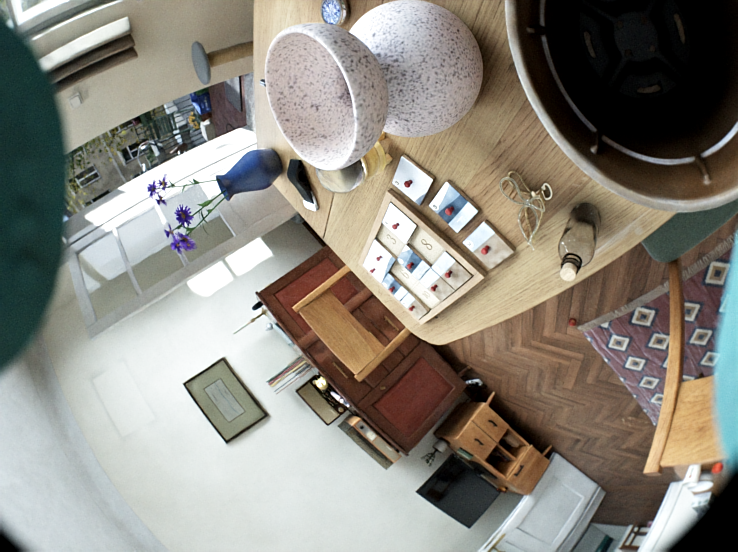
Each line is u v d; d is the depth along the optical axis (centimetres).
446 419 189.6
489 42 24.9
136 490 106.9
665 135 10.7
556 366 121.4
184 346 196.7
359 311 201.4
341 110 24.7
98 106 123.4
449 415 192.5
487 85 27.8
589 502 96.0
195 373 185.9
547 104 12.1
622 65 15.2
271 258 260.2
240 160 72.7
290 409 185.0
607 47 15.8
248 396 183.5
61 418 116.2
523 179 29.7
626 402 83.0
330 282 107.1
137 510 94.1
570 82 14.0
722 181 5.4
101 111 126.9
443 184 39.8
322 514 131.8
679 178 8.3
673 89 12.2
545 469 129.2
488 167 32.8
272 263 257.4
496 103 28.0
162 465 130.3
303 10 42.2
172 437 148.3
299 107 25.3
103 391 151.2
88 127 125.8
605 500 98.7
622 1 12.3
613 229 22.5
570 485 116.3
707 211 23.6
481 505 125.7
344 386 167.3
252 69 191.3
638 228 19.9
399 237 51.5
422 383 174.6
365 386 169.1
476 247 39.1
